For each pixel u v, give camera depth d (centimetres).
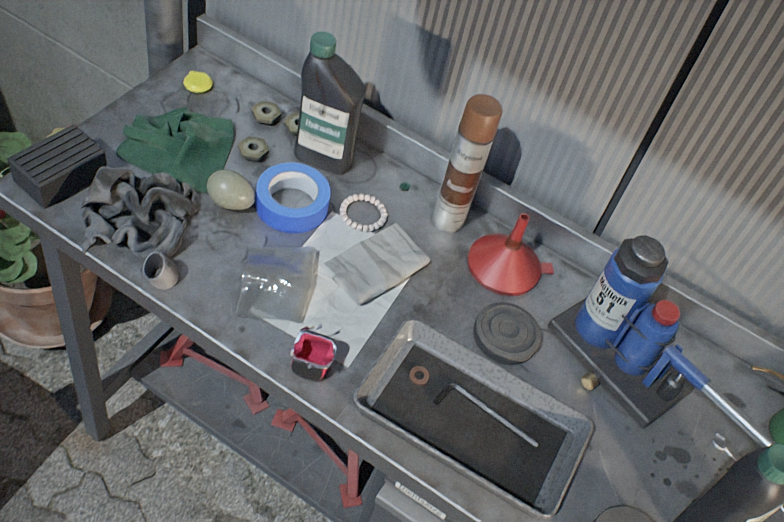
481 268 131.5
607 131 124.1
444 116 140.0
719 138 114.8
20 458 189.5
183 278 123.7
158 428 199.3
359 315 124.4
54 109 215.3
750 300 128.4
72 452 192.3
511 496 106.5
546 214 135.5
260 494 193.3
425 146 141.0
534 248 138.6
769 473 92.8
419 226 137.6
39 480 187.1
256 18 150.4
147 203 126.2
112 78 192.3
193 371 191.0
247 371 117.8
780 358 126.6
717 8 105.5
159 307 120.9
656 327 115.4
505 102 131.1
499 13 122.0
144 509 186.8
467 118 120.7
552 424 117.8
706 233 125.5
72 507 184.6
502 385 119.7
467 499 109.1
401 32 134.2
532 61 123.9
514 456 113.7
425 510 123.4
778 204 115.9
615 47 115.2
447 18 127.5
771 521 114.1
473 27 126.0
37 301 187.6
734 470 97.2
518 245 130.0
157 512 186.8
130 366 189.6
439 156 140.3
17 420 195.0
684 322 132.8
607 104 121.3
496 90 130.7
